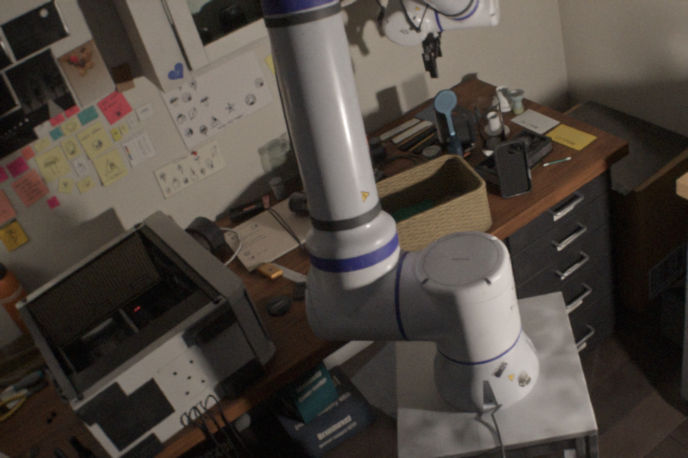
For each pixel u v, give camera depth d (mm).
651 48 2234
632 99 2434
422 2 1534
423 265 1231
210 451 2178
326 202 1182
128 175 1826
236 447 2172
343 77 1111
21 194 1665
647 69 2299
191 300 1461
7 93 1547
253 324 1497
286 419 2268
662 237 2313
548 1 2443
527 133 1980
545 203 1816
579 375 1347
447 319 1214
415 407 1368
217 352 1455
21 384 1634
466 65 2351
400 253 1276
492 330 1230
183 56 1606
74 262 1828
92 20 1602
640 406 2171
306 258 1813
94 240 1839
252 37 1671
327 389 2249
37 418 1559
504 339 1258
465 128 1932
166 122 1830
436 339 1260
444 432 1311
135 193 1859
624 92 2448
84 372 1356
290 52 1071
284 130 2056
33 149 1642
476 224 1727
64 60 1600
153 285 1807
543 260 1983
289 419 2266
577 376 1346
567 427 1265
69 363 1579
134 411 1362
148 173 1858
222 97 1896
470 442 1283
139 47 1601
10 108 1564
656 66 2259
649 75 2306
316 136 1129
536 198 1812
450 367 1308
